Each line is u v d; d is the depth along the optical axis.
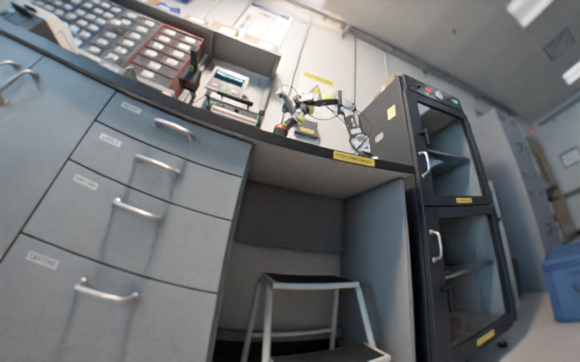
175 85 0.920
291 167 0.743
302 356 0.323
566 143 3.261
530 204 1.312
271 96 1.389
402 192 0.757
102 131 0.351
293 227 0.894
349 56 2.108
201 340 0.216
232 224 0.434
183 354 0.183
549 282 0.624
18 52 0.263
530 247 1.130
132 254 0.253
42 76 0.292
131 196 0.321
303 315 0.657
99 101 0.380
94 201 0.261
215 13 1.568
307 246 0.860
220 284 0.325
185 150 0.466
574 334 0.366
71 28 0.635
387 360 0.328
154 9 1.004
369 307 0.585
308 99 1.009
